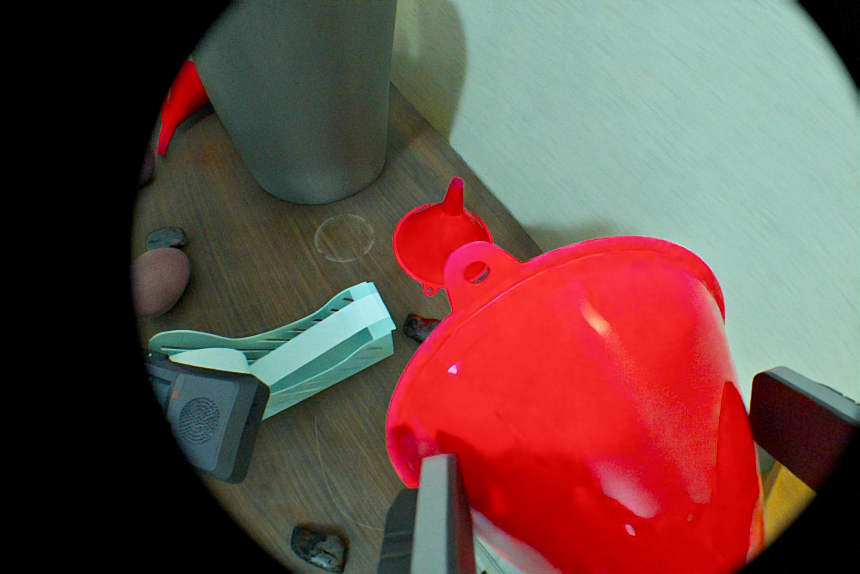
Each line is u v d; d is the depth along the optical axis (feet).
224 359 0.655
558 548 0.192
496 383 0.228
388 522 0.177
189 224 1.049
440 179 1.461
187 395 0.462
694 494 0.181
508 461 0.214
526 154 1.638
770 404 0.243
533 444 0.209
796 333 1.048
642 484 0.186
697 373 0.226
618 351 0.223
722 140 0.962
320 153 0.976
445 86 1.851
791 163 0.847
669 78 0.987
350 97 0.865
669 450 0.194
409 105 1.638
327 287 1.101
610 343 0.226
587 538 0.184
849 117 0.678
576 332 0.230
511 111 1.570
